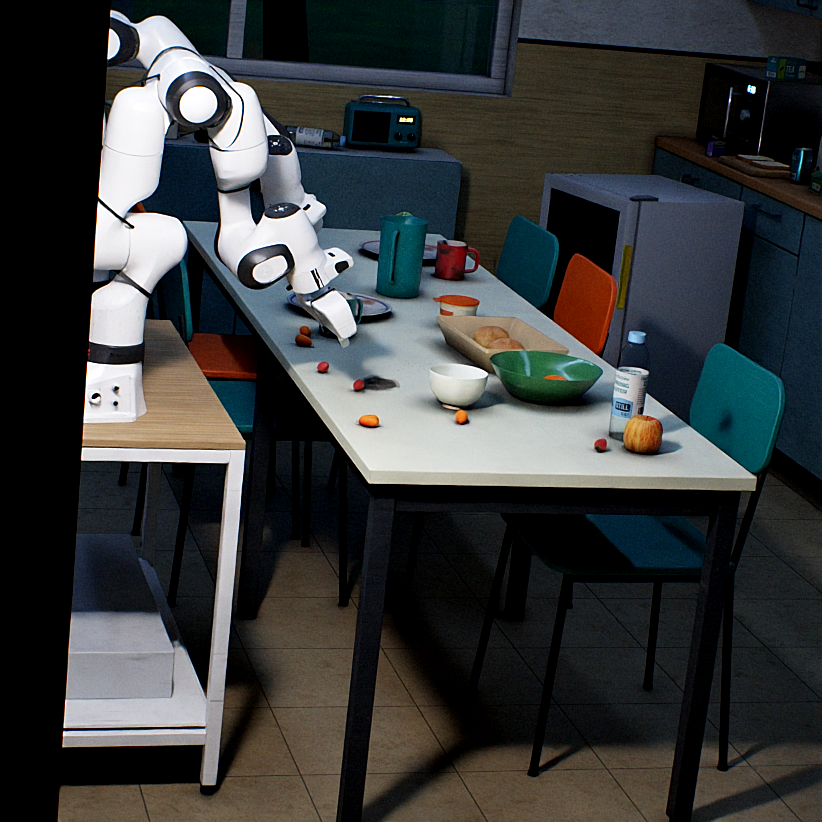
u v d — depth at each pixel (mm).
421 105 7391
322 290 4116
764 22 7637
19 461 1378
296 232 3985
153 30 4289
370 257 5618
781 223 6607
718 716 4699
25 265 1342
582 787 4264
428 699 4622
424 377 4411
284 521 5711
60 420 1377
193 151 6896
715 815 4201
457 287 5353
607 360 6481
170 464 6107
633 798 4239
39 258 1344
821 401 6299
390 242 5073
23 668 1419
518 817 4101
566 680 4812
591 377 4364
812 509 6338
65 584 1410
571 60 7487
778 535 6050
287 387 5327
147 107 3763
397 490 3775
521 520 4460
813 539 6048
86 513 5604
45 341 1360
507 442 3989
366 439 3909
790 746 4577
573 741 4482
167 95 3733
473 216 7557
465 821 4060
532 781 4267
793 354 6494
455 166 7143
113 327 3901
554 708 4646
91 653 4048
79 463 1395
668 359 6597
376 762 4278
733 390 4445
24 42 1303
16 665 1417
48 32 1305
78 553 4578
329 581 5288
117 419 3912
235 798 4053
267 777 4158
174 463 5990
